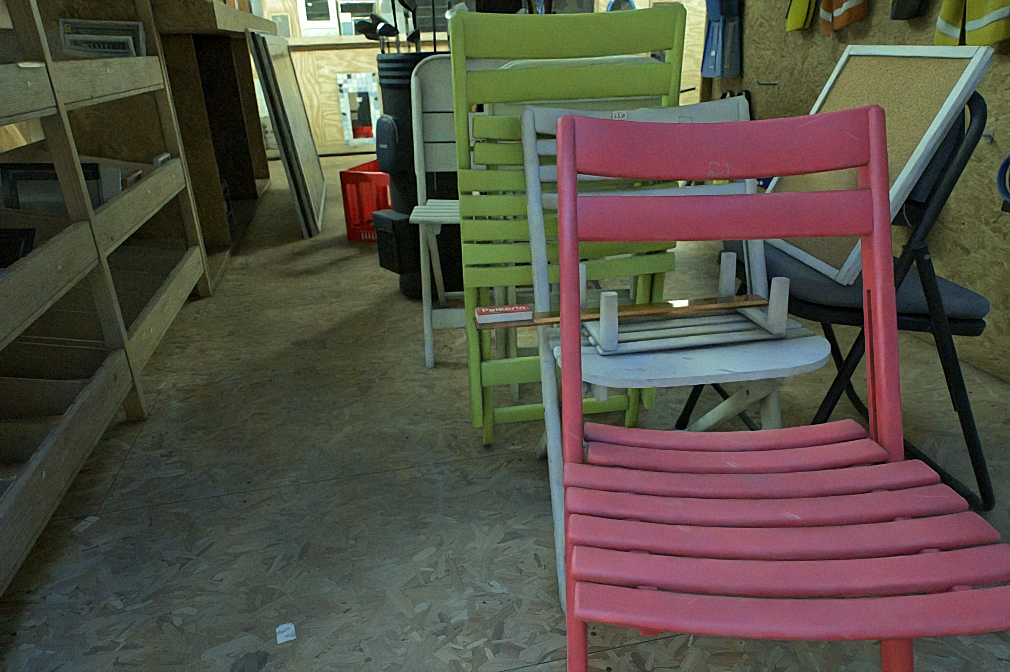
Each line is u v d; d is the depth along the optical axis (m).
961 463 1.516
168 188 2.299
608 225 0.854
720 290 1.216
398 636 1.127
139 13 2.303
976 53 1.036
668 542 0.666
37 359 1.693
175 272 2.307
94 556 1.331
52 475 1.294
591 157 0.858
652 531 0.682
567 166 0.852
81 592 1.244
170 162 2.390
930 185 1.098
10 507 1.141
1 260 1.364
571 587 0.820
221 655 1.104
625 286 2.656
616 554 0.645
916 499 0.714
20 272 1.263
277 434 1.728
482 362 1.478
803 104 2.533
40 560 1.326
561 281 0.848
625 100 1.527
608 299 0.997
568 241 0.846
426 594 1.211
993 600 0.576
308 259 3.137
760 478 0.774
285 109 3.312
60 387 1.543
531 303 1.857
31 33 1.443
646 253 1.422
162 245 2.511
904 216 2.012
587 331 1.107
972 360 1.937
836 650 1.073
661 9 1.224
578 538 0.669
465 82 1.222
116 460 1.643
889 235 0.830
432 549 1.317
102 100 1.787
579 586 0.601
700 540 0.670
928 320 1.189
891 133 1.159
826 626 0.563
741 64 2.901
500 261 1.350
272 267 3.042
